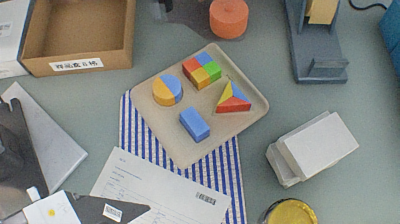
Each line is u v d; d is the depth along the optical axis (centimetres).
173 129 54.1
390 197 51.2
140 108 56.3
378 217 49.9
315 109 57.7
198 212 50.6
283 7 66.3
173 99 54.5
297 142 42.5
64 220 20.2
